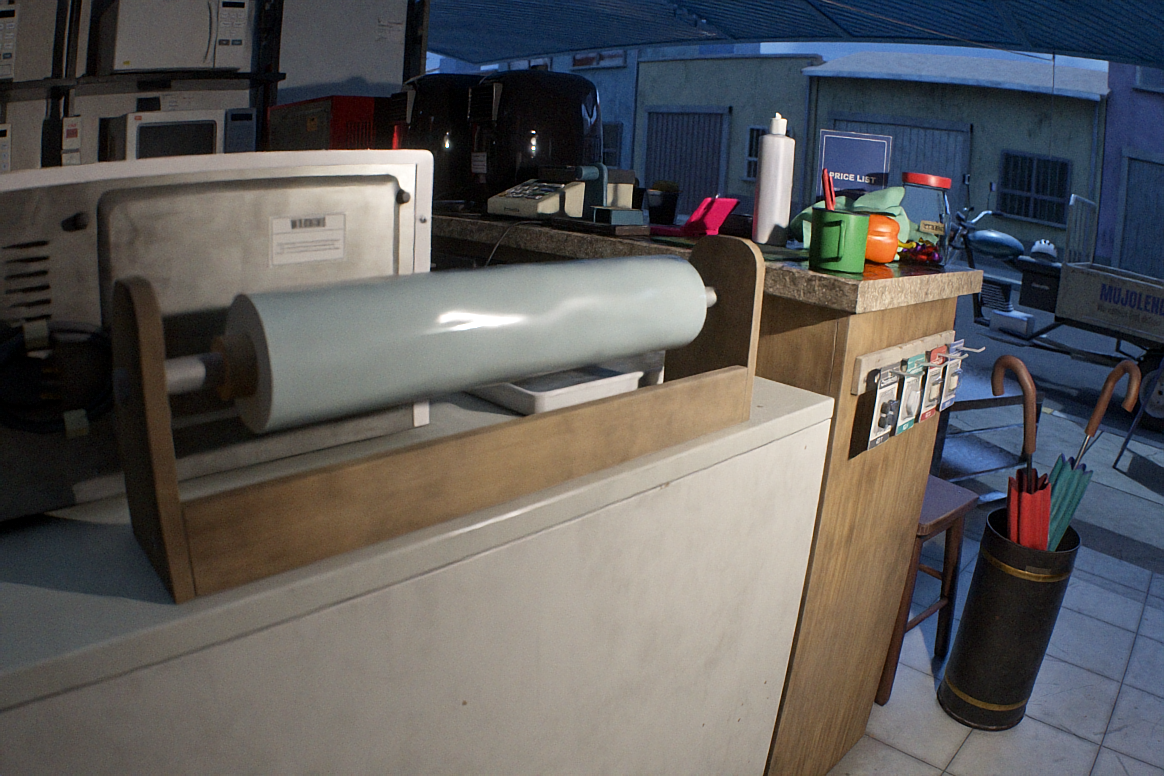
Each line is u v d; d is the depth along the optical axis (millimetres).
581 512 658
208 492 585
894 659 1642
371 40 3403
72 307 475
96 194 467
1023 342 4707
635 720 811
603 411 675
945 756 1479
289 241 586
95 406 490
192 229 525
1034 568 1432
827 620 1181
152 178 496
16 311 443
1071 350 4686
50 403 493
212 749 445
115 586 435
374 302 516
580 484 661
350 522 514
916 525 1407
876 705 1668
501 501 613
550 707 696
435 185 1874
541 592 648
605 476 680
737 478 833
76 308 477
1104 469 3267
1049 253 4609
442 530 562
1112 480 3127
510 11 4507
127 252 492
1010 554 1464
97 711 378
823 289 963
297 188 579
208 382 460
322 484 491
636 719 812
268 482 470
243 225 555
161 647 406
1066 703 1617
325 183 596
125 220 485
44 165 2481
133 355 397
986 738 1525
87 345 490
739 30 4129
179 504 418
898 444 1218
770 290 1019
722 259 825
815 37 3900
